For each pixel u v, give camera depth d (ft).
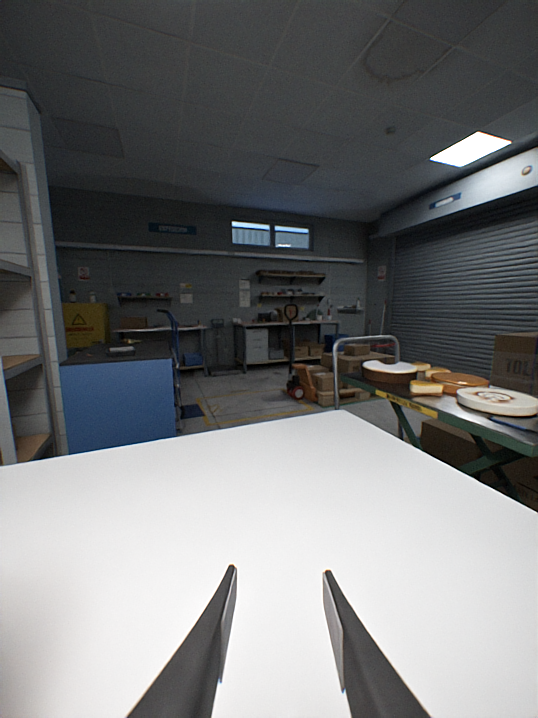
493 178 11.519
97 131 9.442
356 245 19.994
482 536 1.768
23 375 4.367
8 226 4.058
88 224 14.339
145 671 1.127
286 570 1.553
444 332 15.104
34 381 4.428
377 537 1.768
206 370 15.304
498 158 11.475
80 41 6.290
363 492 2.196
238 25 5.958
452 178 13.242
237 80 7.409
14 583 1.494
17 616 1.333
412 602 1.379
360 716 0.251
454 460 5.689
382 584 1.469
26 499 2.152
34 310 4.275
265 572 1.542
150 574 1.537
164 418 4.331
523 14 5.788
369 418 9.460
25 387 4.398
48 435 4.437
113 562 1.612
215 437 3.150
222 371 15.453
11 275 4.146
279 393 12.286
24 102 3.930
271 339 18.739
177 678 0.252
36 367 4.411
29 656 1.179
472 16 5.796
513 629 1.260
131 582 1.493
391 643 1.212
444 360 15.194
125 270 15.205
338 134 9.780
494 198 11.528
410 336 17.226
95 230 14.480
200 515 1.970
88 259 14.551
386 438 3.088
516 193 10.973
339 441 3.029
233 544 1.726
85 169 12.055
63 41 6.286
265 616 1.323
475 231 13.344
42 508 2.054
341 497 2.141
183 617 1.322
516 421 2.847
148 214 15.210
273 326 18.656
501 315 12.561
